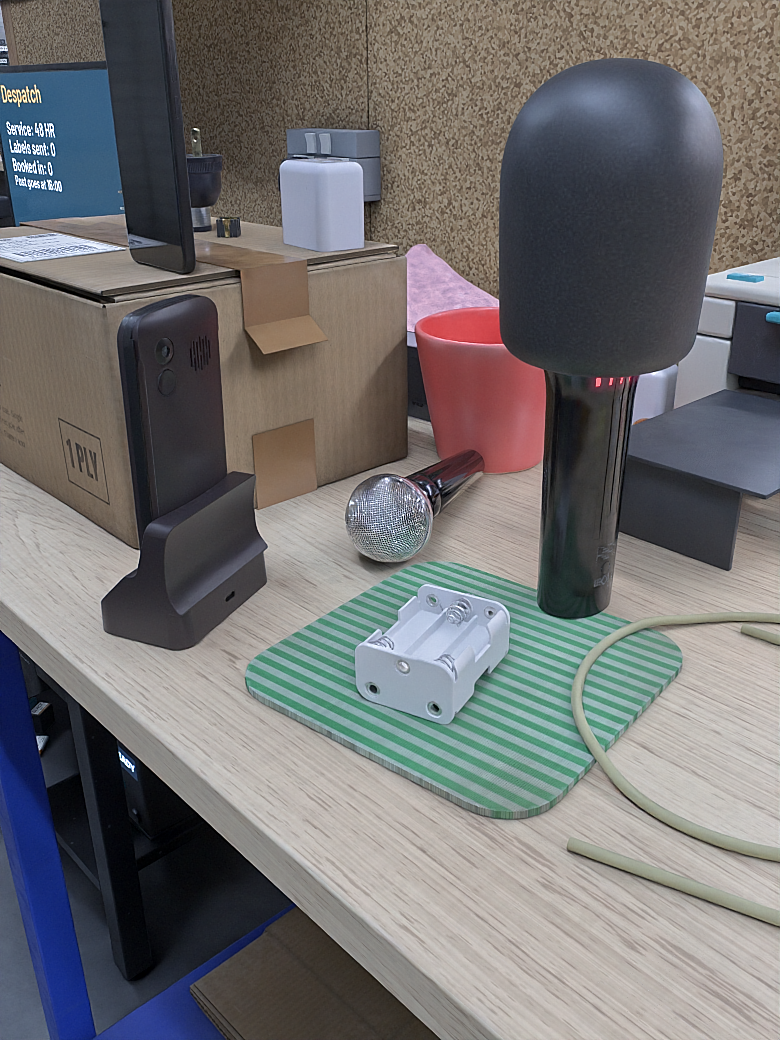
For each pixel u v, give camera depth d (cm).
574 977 28.6
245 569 49.2
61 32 174.8
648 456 54.0
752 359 63.8
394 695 40.0
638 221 36.7
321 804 35.6
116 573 52.8
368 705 40.6
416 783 36.6
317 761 37.9
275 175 141.2
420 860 33.0
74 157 143.6
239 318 55.3
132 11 49.3
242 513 49.4
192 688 42.6
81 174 143.5
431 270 89.3
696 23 88.9
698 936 30.0
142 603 45.1
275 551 55.1
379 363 64.0
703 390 67.1
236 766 37.7
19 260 57.8
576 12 97.6
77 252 60.4
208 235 67.3
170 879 151.0
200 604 45.8
